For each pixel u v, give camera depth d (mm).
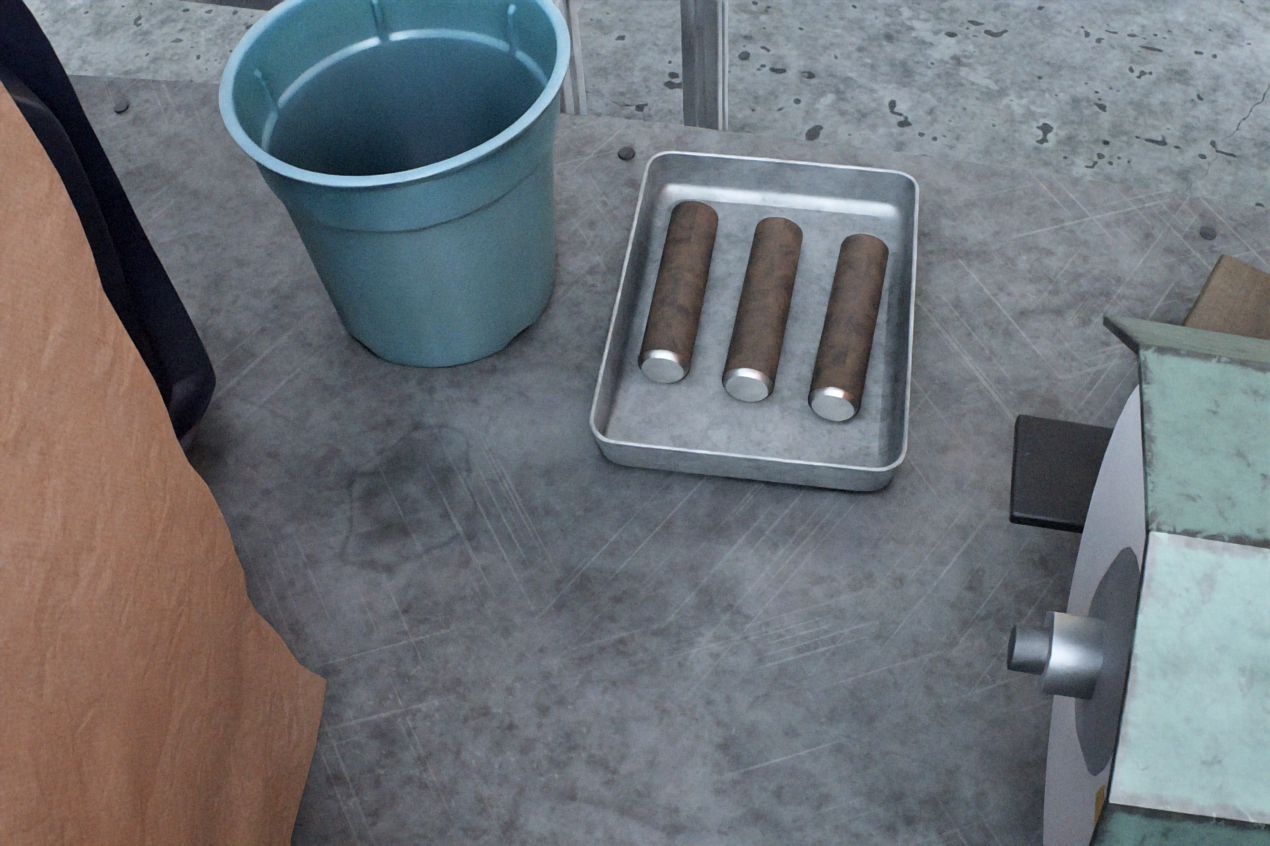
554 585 621
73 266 347
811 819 551
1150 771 312
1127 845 318
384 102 697
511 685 593
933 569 616
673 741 574
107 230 556
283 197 596
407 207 575
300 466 666
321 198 574
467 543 636
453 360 689
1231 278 643
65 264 342
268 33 625
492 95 690
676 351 661
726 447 655
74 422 350
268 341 713
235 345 713
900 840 544
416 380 693
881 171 723
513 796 563
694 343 679
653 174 741
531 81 656
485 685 594
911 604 606
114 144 814
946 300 707
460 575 626
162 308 629
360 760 575
